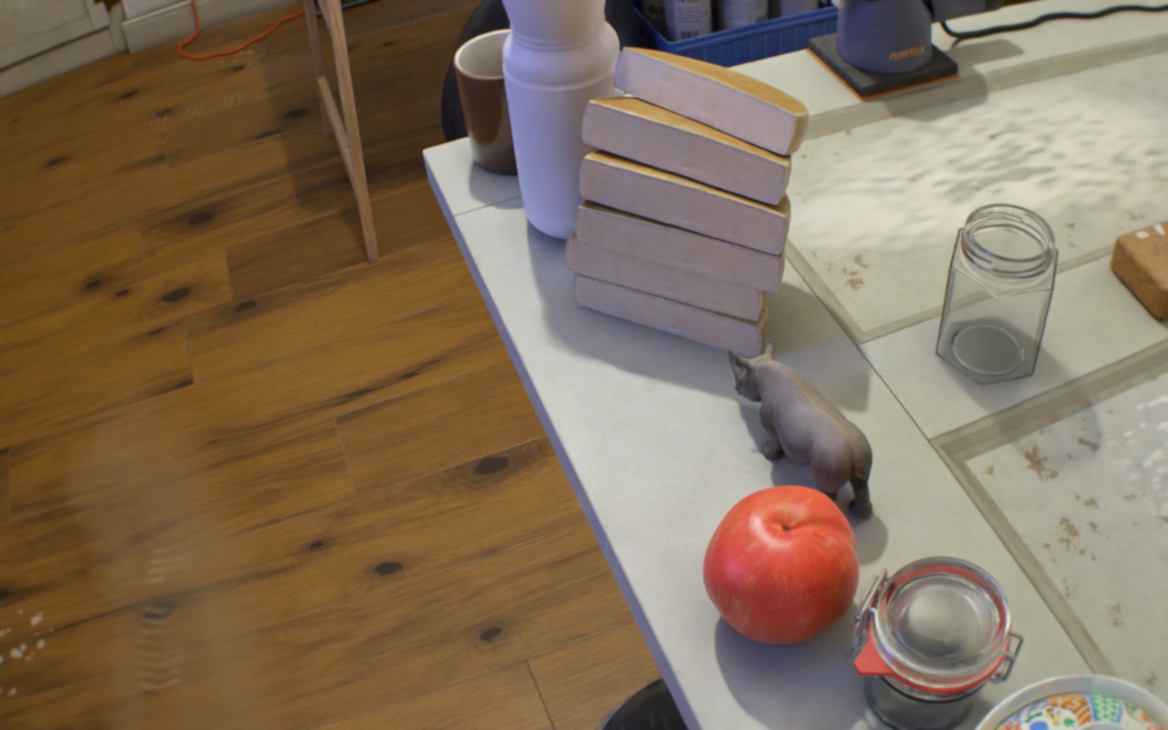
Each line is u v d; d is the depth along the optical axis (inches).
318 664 60.84
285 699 59.30
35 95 113.38
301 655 61.33
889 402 28.56
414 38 110.44
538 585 63.63
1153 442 27.18
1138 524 25.44
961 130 37.57
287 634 62.39
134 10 114.20
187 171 97.53
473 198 36.23
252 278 85.54
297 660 61.10
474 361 76.89
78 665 61.31
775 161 27.05
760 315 29.75
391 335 79.47
